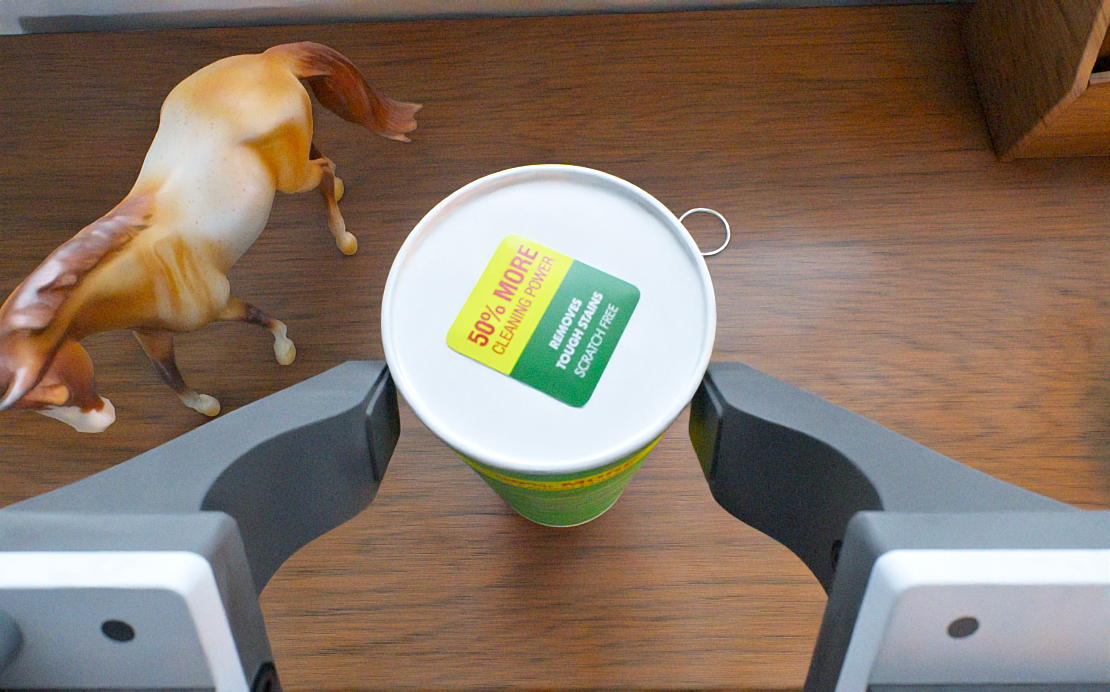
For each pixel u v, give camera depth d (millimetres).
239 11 445
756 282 355
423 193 381
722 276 357
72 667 58
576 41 416
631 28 418
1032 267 353
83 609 55
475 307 125
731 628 297
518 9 446
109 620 55
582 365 121
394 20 453
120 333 357
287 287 363
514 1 439
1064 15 323
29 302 194
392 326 124
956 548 58
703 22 418
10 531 60
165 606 54
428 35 422
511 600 304
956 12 414
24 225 382
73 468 332
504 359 122
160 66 420
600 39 416
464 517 317
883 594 57
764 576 304
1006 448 320
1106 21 305
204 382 345
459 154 389
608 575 306
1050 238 358
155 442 335
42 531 60
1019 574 55
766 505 108
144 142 400
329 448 105
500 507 318
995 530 61
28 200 388
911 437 323
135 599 54
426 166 387
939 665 59
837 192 372
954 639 58
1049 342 338
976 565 56
